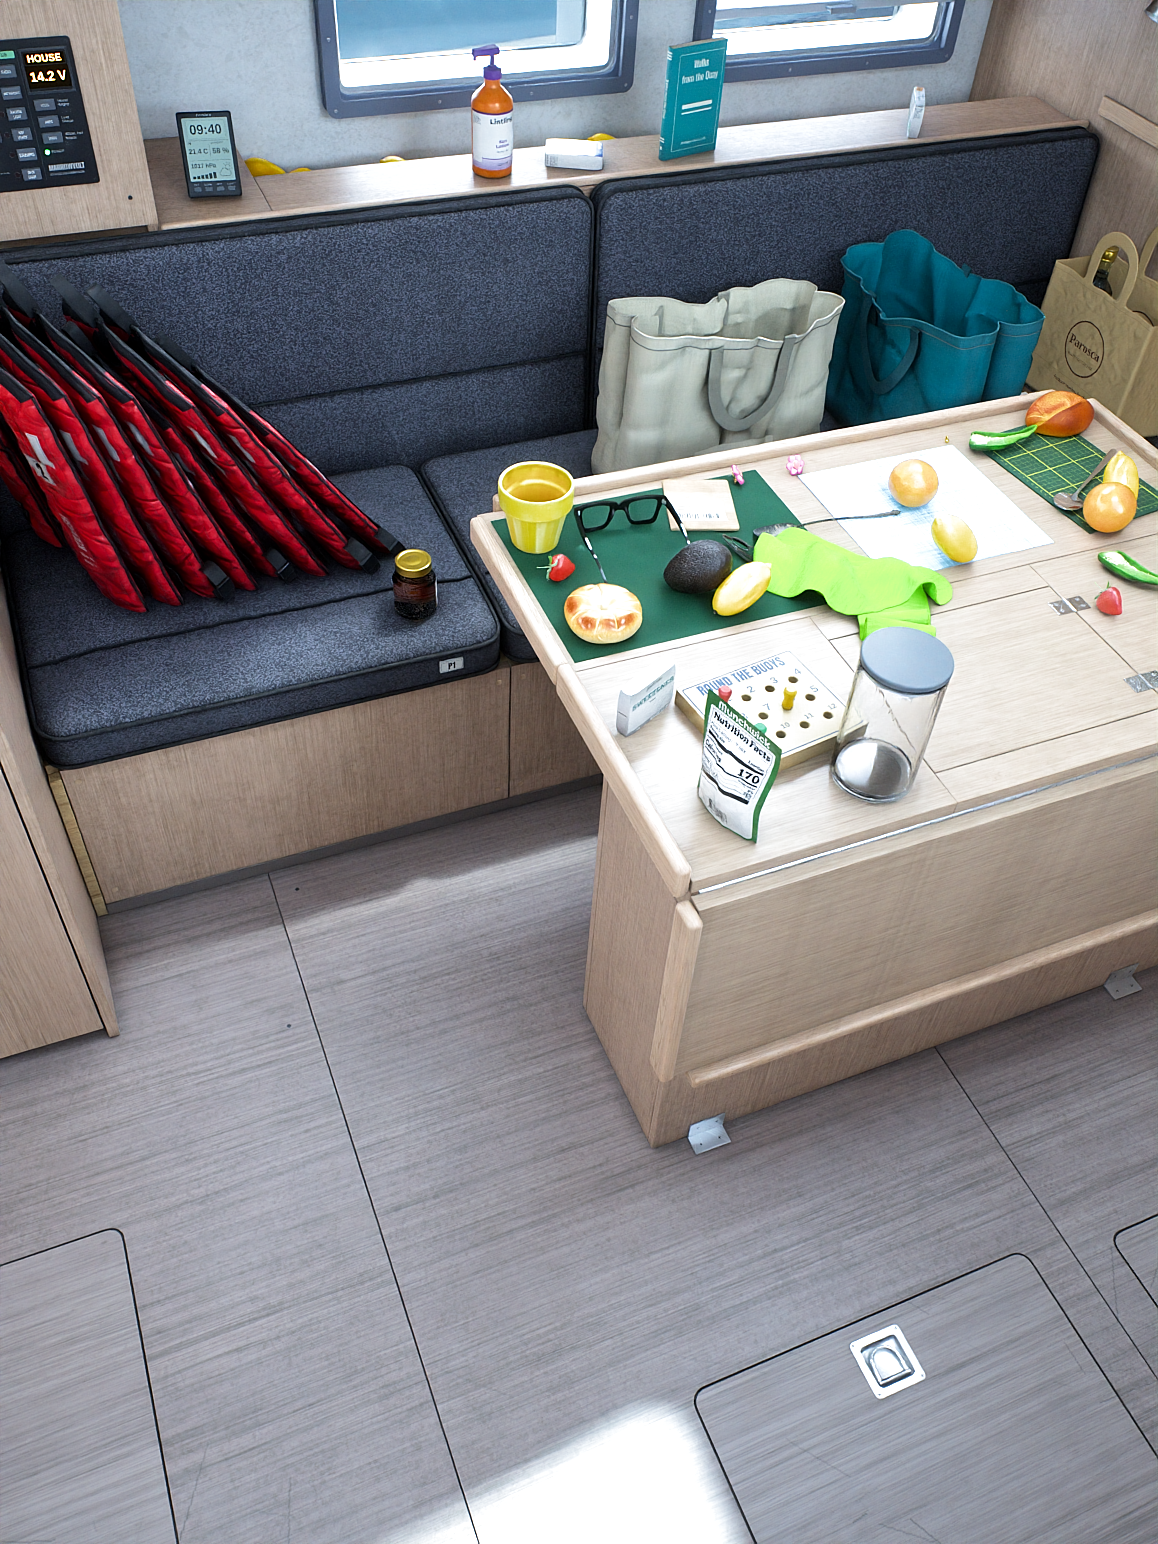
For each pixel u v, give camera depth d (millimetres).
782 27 2832
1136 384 2513
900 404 2388
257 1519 1618
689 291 2452
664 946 1696
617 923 1864
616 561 1815
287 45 2330
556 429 2540
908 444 2070
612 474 1933
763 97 2754
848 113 2858
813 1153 2002
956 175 2519
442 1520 1629
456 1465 1673
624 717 1556
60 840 1939
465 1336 1784
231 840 2223
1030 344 2242
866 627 1709
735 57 2673
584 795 2487
